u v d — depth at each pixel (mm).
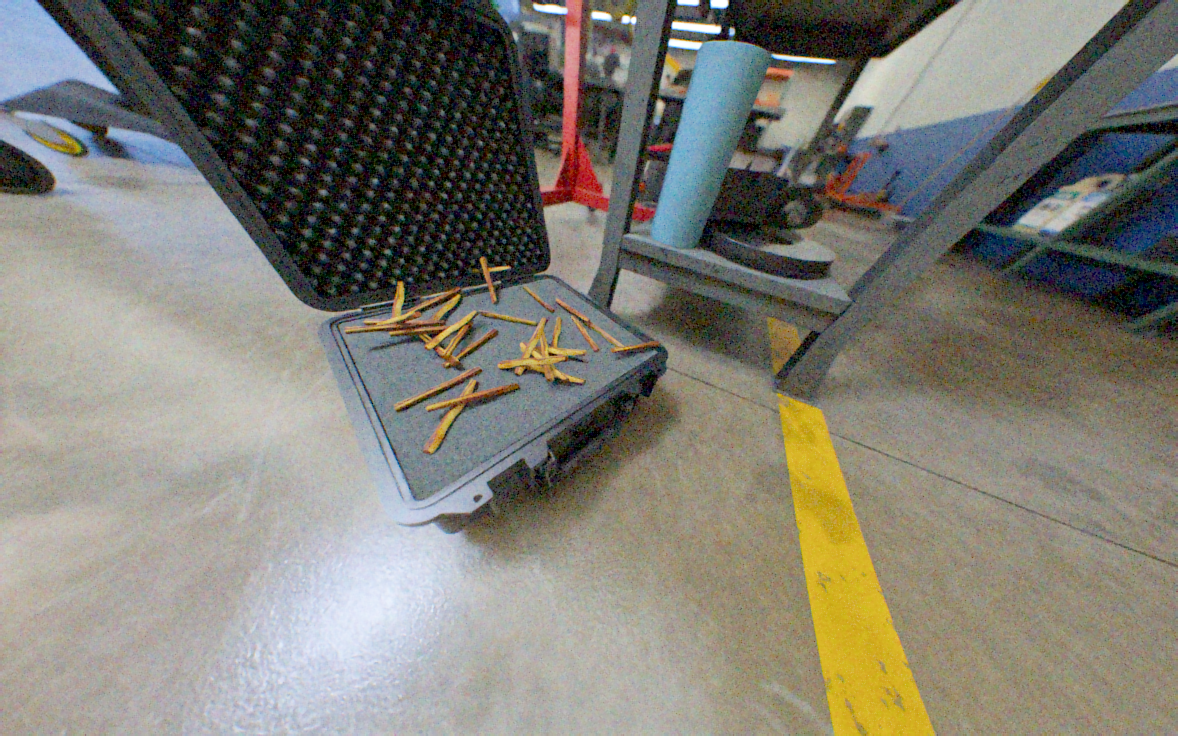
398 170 365
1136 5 288
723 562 343
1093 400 820
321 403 417
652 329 744
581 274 945
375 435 246
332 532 304
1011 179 336
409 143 367
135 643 237
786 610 318
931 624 335
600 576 311
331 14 301
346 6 308
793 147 12551
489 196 464
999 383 818
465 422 275
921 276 1722
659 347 429
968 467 541
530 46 3253
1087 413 761
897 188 4575
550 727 232
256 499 317
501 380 326
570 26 964
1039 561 420
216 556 279
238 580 268
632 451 442
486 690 240
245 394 410
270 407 401
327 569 281
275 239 309
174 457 337
